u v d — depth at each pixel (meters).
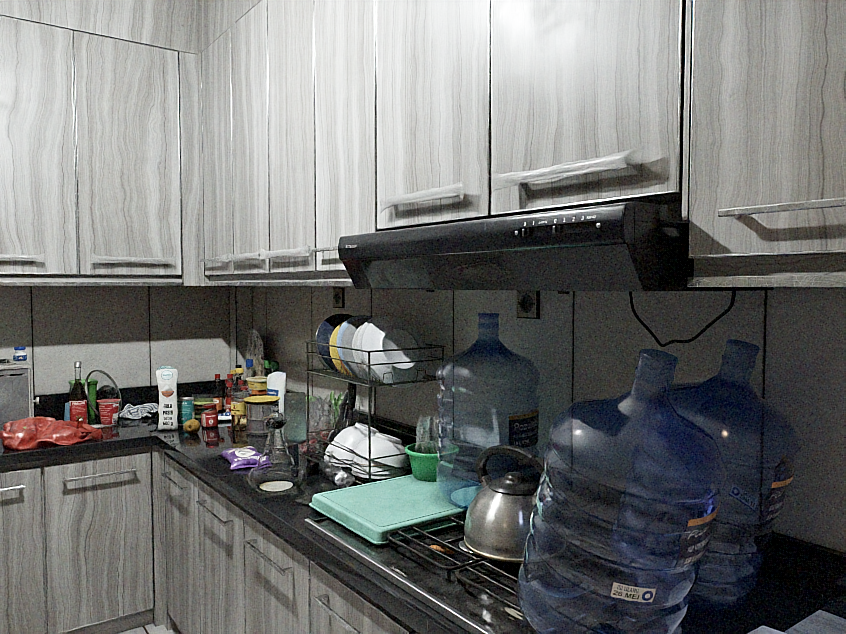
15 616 2.467
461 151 1.550
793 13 0.950
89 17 2.773
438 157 1.621
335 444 2.223
